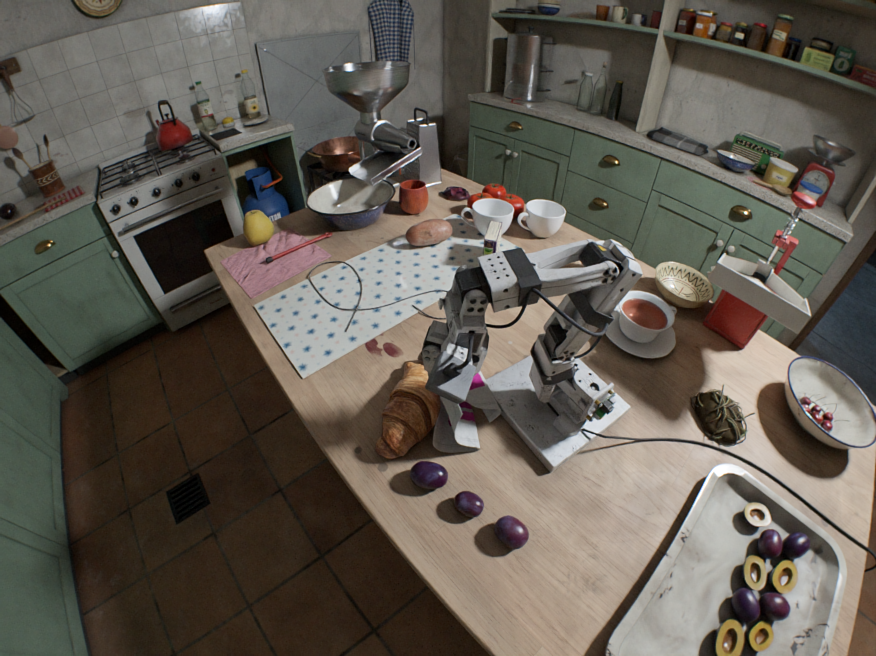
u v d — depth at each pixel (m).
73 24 1.077
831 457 0.428
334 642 0.879
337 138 2.356
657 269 0.707
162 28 1.356
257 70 1.826
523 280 0.323
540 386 0.468
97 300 1.439
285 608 0.939
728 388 0.542
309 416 0.517
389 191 0.936
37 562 0.723
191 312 1.778
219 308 1.963
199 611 0.895
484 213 0.886
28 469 0.908
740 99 1.341
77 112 1.294
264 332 0.641
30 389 1.141
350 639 0.889
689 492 0.420
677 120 1.634
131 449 1.294
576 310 0.419
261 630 0.882
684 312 0.684
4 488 0.751
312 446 1.372
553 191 2.089
